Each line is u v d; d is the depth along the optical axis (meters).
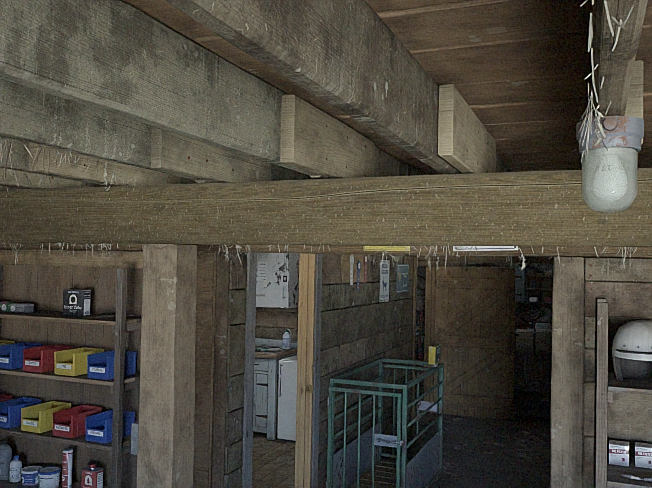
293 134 1.648
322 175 1.910
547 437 7.094
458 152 1.586
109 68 1.081
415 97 1.365
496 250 3.015
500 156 2.654
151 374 2.092
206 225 2.037
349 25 1.005
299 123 1.677
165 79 1.221
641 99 1.334
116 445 3.399
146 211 2.126
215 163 2.049
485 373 7.893
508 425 7.600
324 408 4.845
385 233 1.813
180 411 2.099
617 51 0.780
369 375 5.818
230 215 2.005
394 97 1.229
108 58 1.079
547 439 7.001
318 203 1.894
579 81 1.589
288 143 1.653
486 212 1.709
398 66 1.250
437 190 1.760
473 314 7.942
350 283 5.324
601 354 2.491
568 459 2.889
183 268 2.116
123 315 3.431
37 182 2.400
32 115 1.433
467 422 7.707
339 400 5.131
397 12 1.180
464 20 1.201
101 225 2.195
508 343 7.801
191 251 2.158
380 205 1.821
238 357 3.667
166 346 2.073
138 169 2.313
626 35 0.727
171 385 2.064
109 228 2.182
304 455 4.624
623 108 1.072
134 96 1.140
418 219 1.777
